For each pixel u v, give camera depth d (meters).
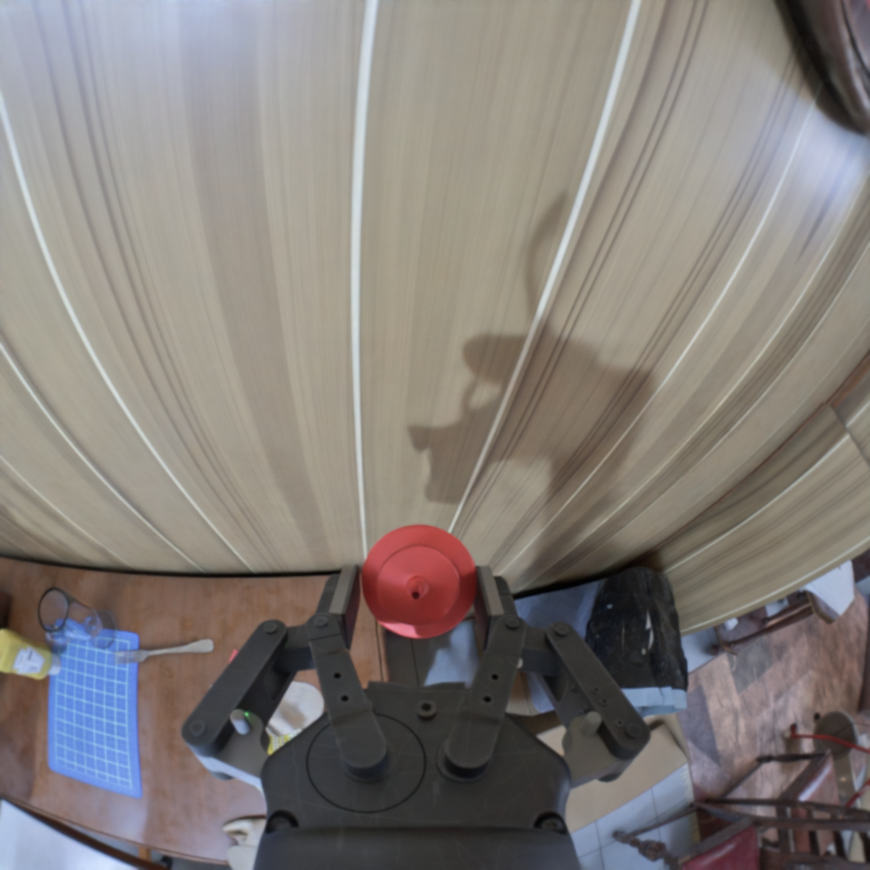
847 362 0.359
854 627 1.269
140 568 0.524
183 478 0.329
